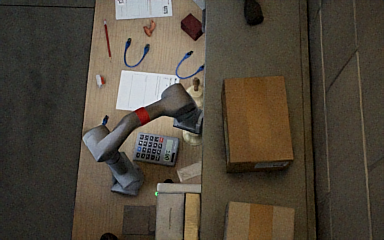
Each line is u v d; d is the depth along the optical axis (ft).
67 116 8.955
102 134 4.057
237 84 3.743
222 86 3.863
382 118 2.547
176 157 5.630
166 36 6.086
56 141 8.815
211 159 3.940
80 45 9.379
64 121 8.927
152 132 5.718
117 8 6.194
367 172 2.771
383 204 2.498
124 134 4.014
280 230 3.420
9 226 8.368
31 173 8.641
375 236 2.594
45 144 8.798
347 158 3.112
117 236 5.366
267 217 3.445
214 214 3.810
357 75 2.967
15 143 8.801
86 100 5.833
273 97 3.713
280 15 4.327
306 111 4.063
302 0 4.372
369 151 2.723
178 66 5.949
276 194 3.858
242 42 4.248
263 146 3.598
